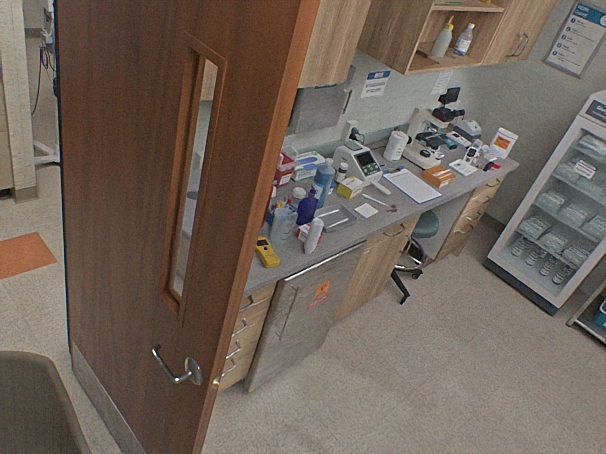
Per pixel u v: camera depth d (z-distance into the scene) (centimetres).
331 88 234.3
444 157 319.3
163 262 134.7
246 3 84.3
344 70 194.2
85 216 166.8
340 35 180.2
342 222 231.8
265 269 193.3
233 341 209.8
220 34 91.4
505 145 338.6
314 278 218.6
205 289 121.9
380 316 321.3
